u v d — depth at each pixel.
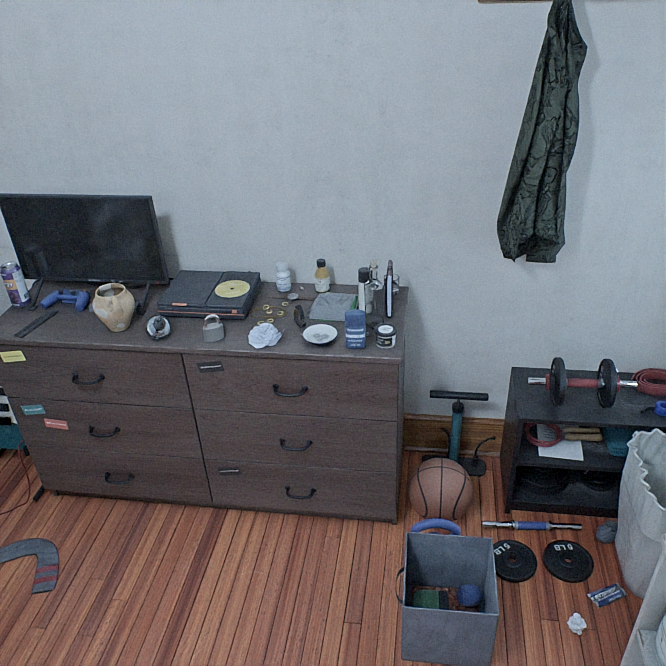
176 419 2.230
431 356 2.504
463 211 2.163
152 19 1.967
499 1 1.797
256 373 2.068
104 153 2.231
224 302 2.148
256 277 2.286
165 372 2.120
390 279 2.059
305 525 2.443
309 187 2.193
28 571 2.320
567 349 2.401
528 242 2.158
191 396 2.162
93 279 2.300
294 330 2.099
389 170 2.122
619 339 2.347
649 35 1.805
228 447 2.270
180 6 1.936
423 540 2.072
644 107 1.909
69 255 2.258
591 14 1.797
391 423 2.103
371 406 2.076
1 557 2.358
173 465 2.361
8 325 2.197
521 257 2.225
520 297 2.310
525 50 1.870
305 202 2.226
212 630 2.100
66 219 2.180
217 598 2.197
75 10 1.984
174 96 2.088
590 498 2.410
